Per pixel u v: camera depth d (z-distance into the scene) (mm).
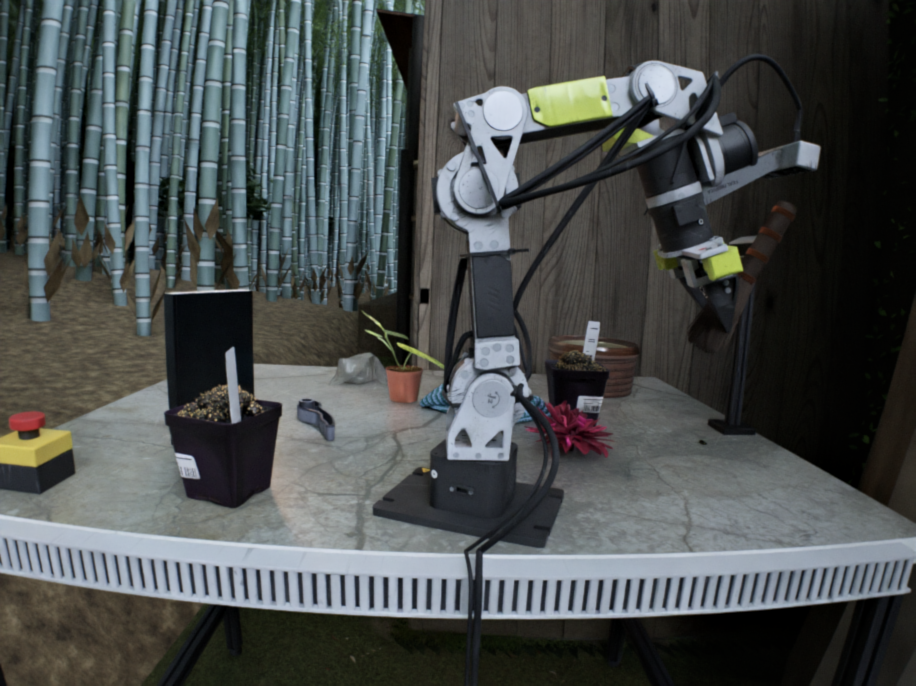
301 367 1303
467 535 515
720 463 730
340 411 933
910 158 1049
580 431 764
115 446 691
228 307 765
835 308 1389
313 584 453
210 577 447
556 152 1353
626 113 478
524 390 535
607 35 1305
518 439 819
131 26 4134
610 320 1411
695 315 1406
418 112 3641
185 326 702
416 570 455
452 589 453
